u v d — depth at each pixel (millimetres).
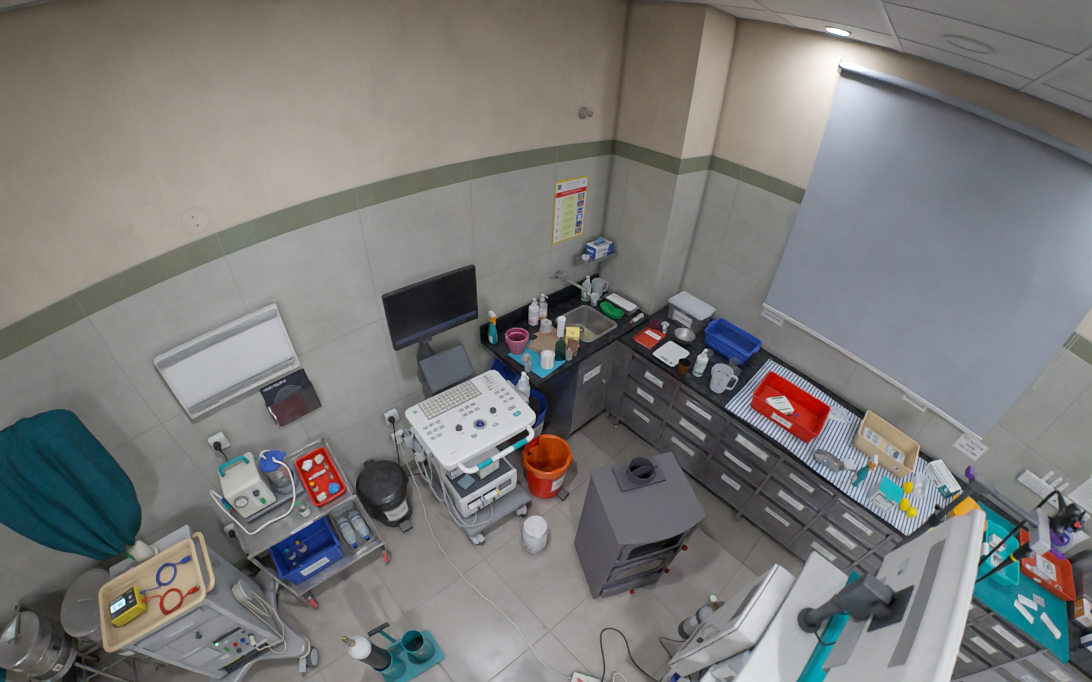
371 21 1214
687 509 1794
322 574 1964
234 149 1152
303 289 1644
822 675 843
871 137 1619
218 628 1287
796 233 2190
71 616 1050
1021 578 1332
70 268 896
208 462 1652
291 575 1813
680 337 2800
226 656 1393
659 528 1720
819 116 1818
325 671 1747
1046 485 1415
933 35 890
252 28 960
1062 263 1110
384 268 1893
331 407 2077
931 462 1902
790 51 1745
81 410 1091
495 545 2460
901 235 1715
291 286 1595
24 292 797
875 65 1463
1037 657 1110
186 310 1295
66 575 1204
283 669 1705
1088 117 831
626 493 1856
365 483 2275
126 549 1110
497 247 2333
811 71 1722
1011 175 1167
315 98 1257
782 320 2563
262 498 1606
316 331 1795
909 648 565
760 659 902
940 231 1543
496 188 2096
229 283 1384
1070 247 1059
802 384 2497
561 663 1926
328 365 1937
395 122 1535
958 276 1548
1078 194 960
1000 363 1494
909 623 629
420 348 2119
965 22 650
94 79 703
